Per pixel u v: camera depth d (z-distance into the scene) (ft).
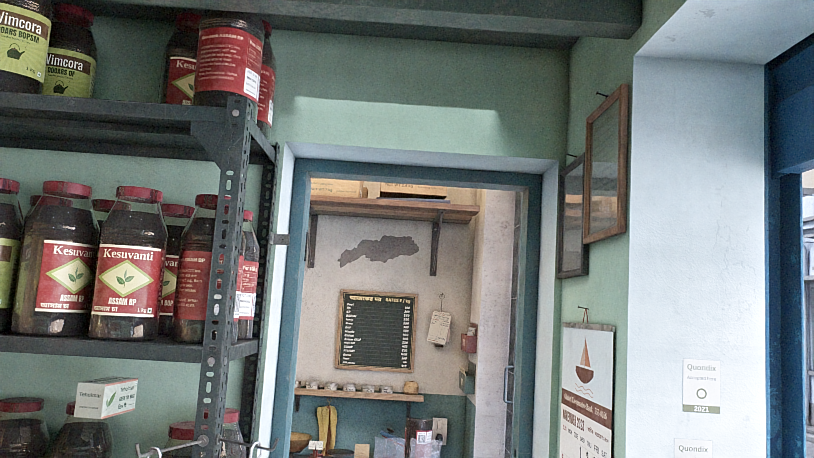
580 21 4.020
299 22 5.505
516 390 6.138
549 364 5.476
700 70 4.131
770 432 4.024
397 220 11.644
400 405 11.254
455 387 11.317
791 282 4.026
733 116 4.100
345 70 5.664
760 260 3.993
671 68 4.127
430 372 11.336
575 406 4.817
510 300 10.282
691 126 4.085
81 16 5.401
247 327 5.008
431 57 5.700
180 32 5.161
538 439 5.691
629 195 4.038
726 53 4.012
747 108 4.109
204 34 4.529
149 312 4.225
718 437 3.857
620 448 3.917
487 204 10.459
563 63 5.728
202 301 4.255
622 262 4.083
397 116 5.627
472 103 5.660
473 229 11.664
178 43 5.100
